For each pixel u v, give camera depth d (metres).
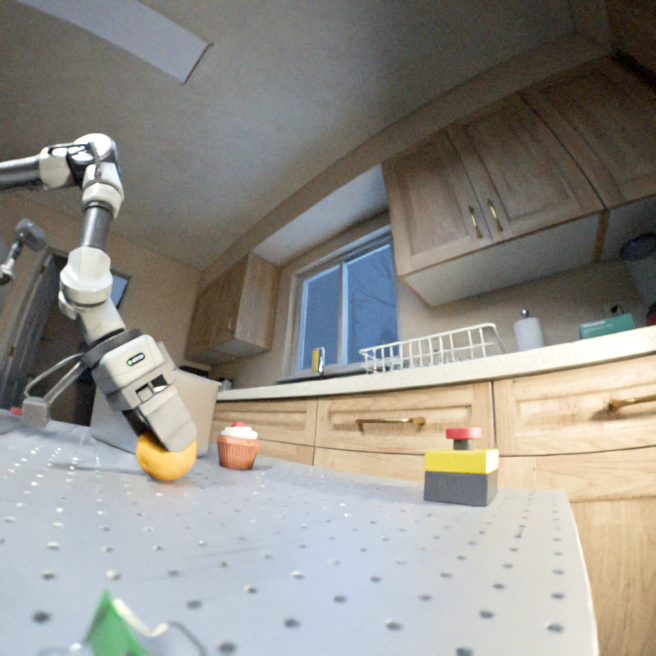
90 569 0.073
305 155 1.531
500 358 0.417
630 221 0.451
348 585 0.093
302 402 0.807
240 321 1.930
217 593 0.080
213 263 2.752
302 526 0.172
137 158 1.524
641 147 0.346
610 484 0.237
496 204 0.735
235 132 1.384
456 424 0.471
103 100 1.073
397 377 0.571
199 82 1.063
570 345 0.326
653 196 0.345
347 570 0.107
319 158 1.544
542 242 0.661
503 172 0.725
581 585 0.056
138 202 1.941
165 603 0.067
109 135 1.313
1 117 0.953
